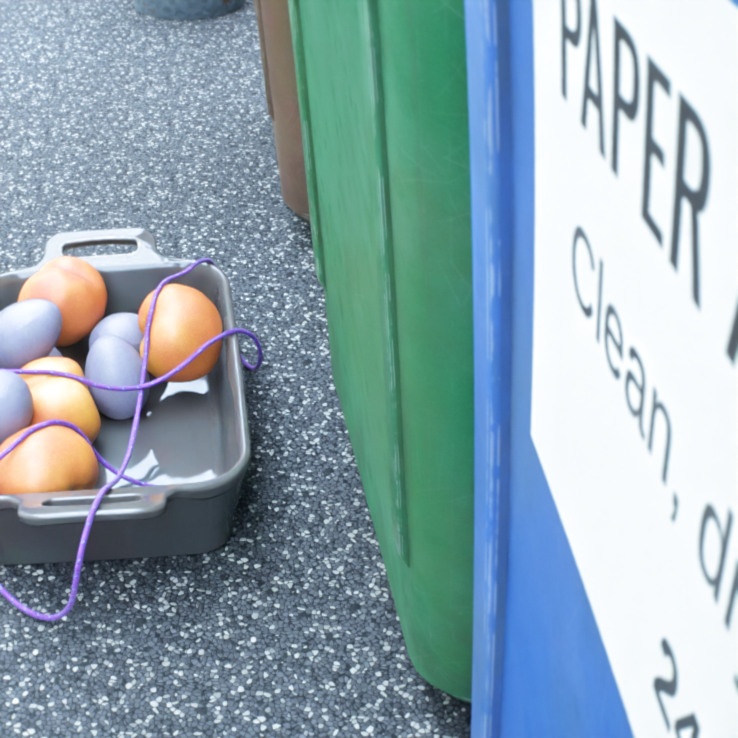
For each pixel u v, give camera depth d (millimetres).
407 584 853
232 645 982
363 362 913
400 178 638
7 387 1042
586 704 286
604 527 249
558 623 311
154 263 1270
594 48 210
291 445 1178
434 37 563
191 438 1158
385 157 655
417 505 779
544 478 310
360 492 1124
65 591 1031
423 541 794
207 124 1741
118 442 1155
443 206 621
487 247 317
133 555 1054
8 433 1051
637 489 221
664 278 191
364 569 1047
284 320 1344
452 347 675
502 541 375
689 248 177
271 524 1093
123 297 1281
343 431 1194
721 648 181
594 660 274
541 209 270
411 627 874
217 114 1768
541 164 264
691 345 182
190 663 968
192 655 975
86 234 1288
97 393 1153
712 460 178
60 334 1199
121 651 978
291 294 1385
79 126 1747
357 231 829
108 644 984
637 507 223
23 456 1017
